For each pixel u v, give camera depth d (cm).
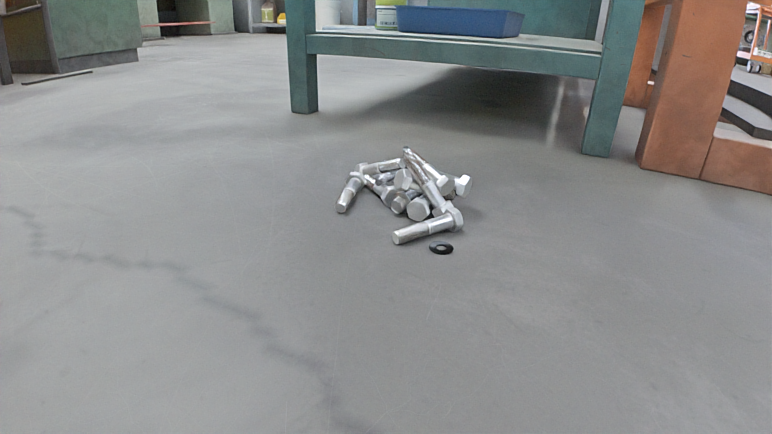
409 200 46.7
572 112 107.3
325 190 53.6
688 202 54.7
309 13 84.4
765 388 24.8
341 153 68.0
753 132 61.0
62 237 40.4
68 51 166.3
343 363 27.2
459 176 60.0
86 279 34.2
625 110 115.8
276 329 29.9
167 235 41.7
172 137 74.1
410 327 30.6
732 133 62.2
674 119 61.4
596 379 26.4
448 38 78.3
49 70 169.1
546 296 34.6
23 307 30.1
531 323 31.4
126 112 93.3
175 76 147.6
